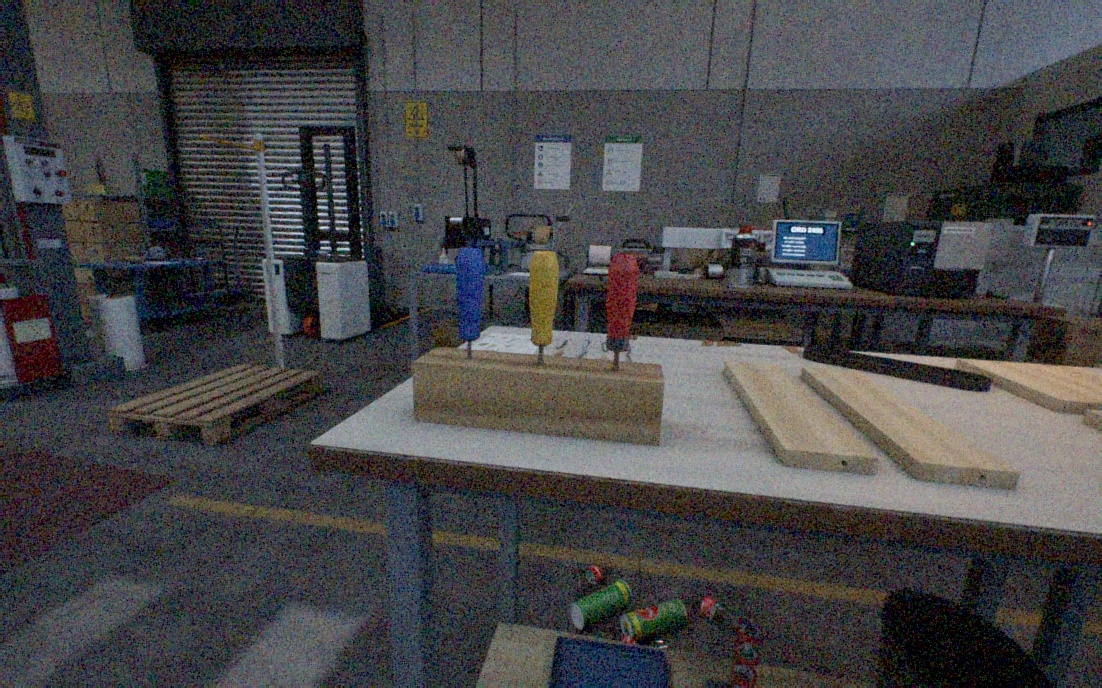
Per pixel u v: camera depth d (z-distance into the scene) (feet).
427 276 6.201
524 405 1.633
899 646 2.759
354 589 4.601
